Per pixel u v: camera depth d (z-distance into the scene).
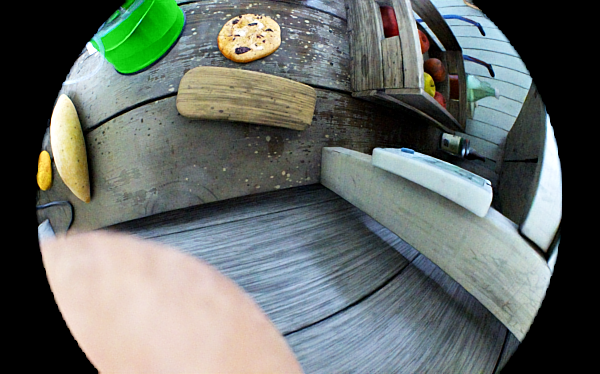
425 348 0.059
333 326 0.096
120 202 0.138
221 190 0.213
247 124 0.190
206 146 0.179
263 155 0.218
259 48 0.136
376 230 0.207
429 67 0.223
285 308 0.113
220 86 0.120
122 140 0.112
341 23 0.154
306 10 0.127
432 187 0.089
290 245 0.185
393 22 0.117
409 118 0.313
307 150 0.243
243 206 0.268
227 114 0.137
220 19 0.098
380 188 0.158
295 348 0.081
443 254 0.094
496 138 0.304
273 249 0.179
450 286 0.103
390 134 0.305
